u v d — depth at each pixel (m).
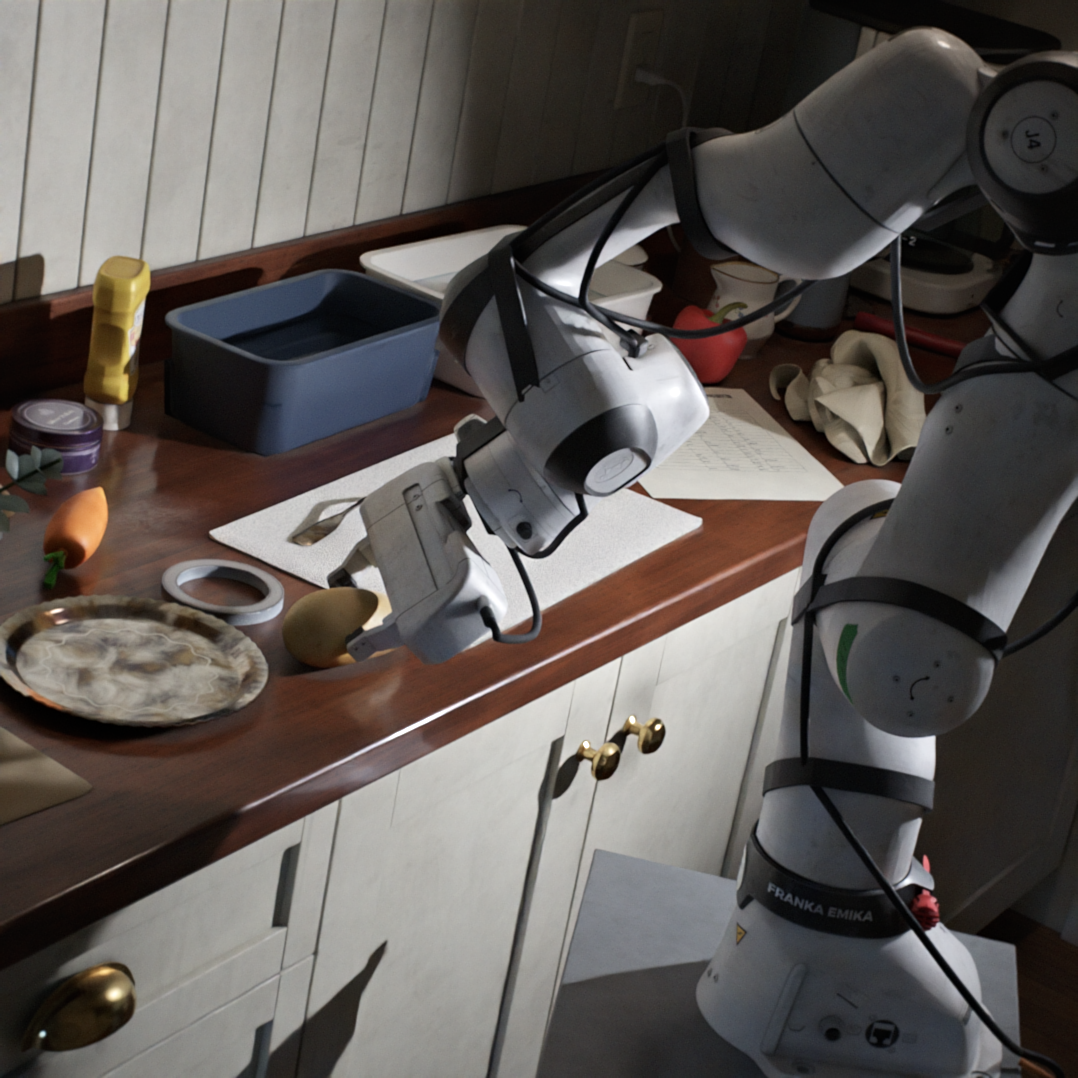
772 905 1.782
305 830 1.845
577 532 2.236
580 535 2.231
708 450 2.483
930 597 1.619
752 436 2.539
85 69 2.229
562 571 2.155
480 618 1.842
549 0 2.786
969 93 1.643
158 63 2.304
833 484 2.457
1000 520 1.645
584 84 2.907
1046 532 1.669
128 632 1.916
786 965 1.778
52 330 2.300
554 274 1.796
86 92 2.241
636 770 2.277
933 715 1.631
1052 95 1.549
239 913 1.828
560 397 1.767
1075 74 1.551
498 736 2.038
